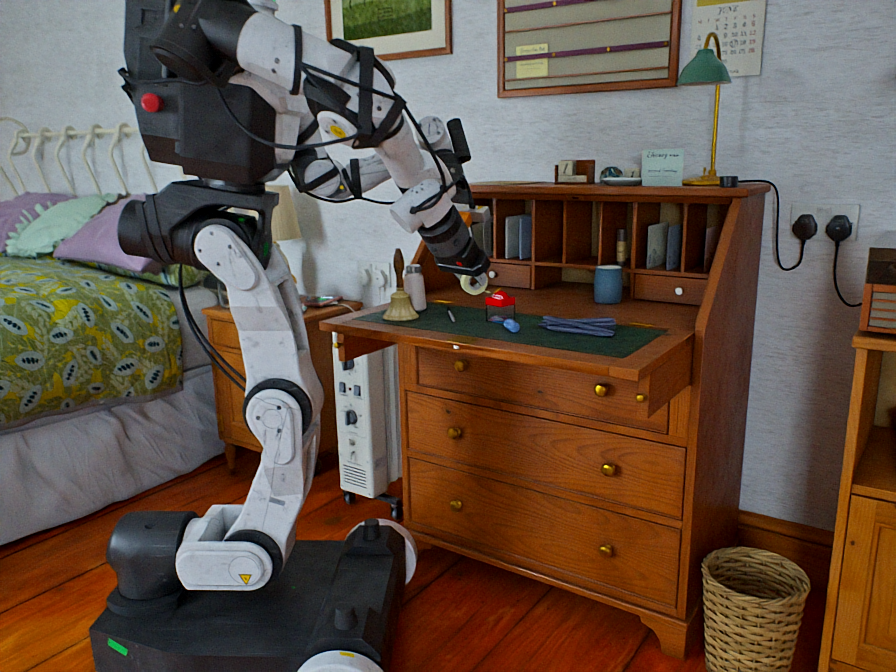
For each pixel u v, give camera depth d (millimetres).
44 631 1830
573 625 1813
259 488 1568
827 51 1685
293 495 1568
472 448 1908
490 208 2235
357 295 2667
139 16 1303
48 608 1924
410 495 2069
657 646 1731
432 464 1994
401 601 1798
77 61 3334
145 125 1349
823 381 1838
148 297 2511
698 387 1532
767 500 1981
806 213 1771
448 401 1920
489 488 1904
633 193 1749
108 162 3363
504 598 1928
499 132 2203
